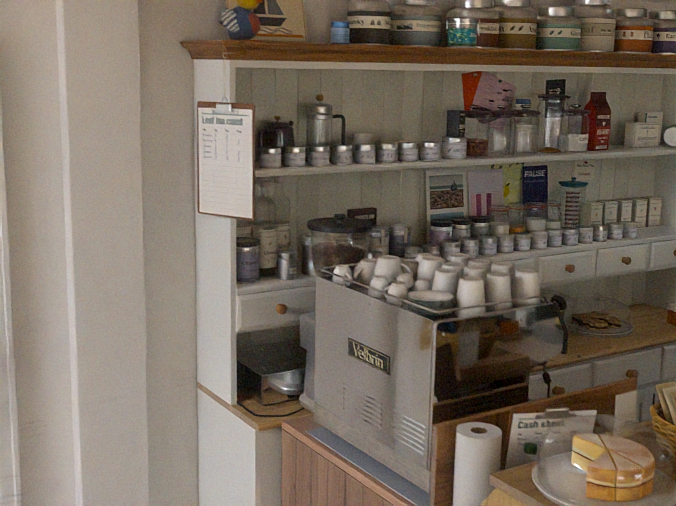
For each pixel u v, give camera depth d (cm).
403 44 335.0
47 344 302.0
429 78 362.3
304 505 289.8
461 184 379.2
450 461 232.7
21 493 303.4
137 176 300.8
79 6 281.5
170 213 316.8
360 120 348.7
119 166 297.0
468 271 254.2
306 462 286.2
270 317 311.0
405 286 254.6
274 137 315.5
